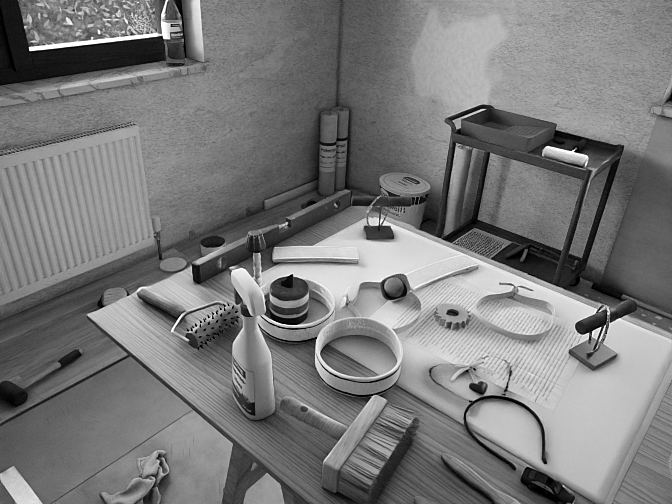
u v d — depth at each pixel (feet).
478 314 4.078
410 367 3.617
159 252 9.135
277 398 3.334
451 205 10.054
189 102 8.779
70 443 5.980
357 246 4.954
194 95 8.802
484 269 4.711
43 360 7.032
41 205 7.248
